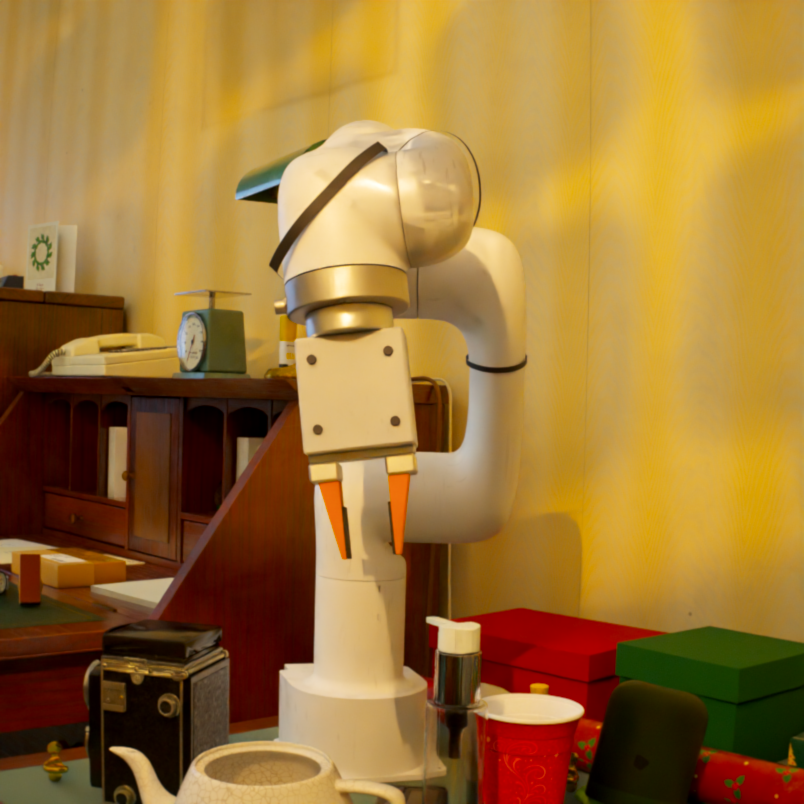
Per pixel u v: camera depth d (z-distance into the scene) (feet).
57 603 4.543
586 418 4.686
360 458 2.359
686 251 4.338
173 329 7.110
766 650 3.498
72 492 6.446
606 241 4.629
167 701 2.798
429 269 3.118
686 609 4.290
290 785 2.391
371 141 2.660
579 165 4.741
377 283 2.322
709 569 4.221
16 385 6.679
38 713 3.984
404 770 3.265
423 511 3.281
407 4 5.568
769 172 4.067
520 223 4.982
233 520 4.447
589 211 4.698
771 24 4.055
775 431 4.032
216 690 2.968
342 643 3.290
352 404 2.339
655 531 4.412
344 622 3.289
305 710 3.269
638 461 4.485
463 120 5.258
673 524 4.351
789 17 3.998
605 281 4.629
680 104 4.364
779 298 4.032
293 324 5.628
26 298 6.956
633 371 4.515
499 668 3.948
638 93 4.516
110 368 6.041
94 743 2.895
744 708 3.286
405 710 3.265
